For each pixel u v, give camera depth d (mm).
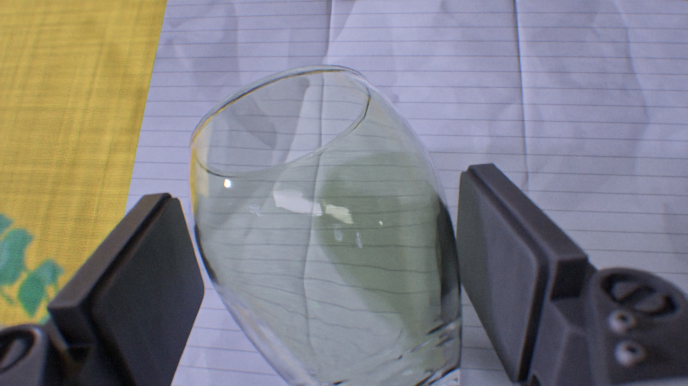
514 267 68
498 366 123
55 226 151
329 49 157
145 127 157
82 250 147
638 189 132
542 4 153
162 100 159
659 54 143
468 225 91
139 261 71
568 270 58
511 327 71
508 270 70
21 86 169
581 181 135
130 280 67
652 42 145
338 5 162
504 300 73
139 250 71
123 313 64
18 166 159
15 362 51
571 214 133
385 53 154
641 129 137
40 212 153
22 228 152
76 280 61
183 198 148
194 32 166
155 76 163
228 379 131
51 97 166
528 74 146
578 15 150
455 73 149
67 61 170
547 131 140
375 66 153
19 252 150
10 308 144
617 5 150
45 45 173
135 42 168
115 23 172
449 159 141
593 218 131
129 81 164
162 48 166
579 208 133
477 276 87
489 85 147
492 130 142
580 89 143
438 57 152
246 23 164
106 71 166
